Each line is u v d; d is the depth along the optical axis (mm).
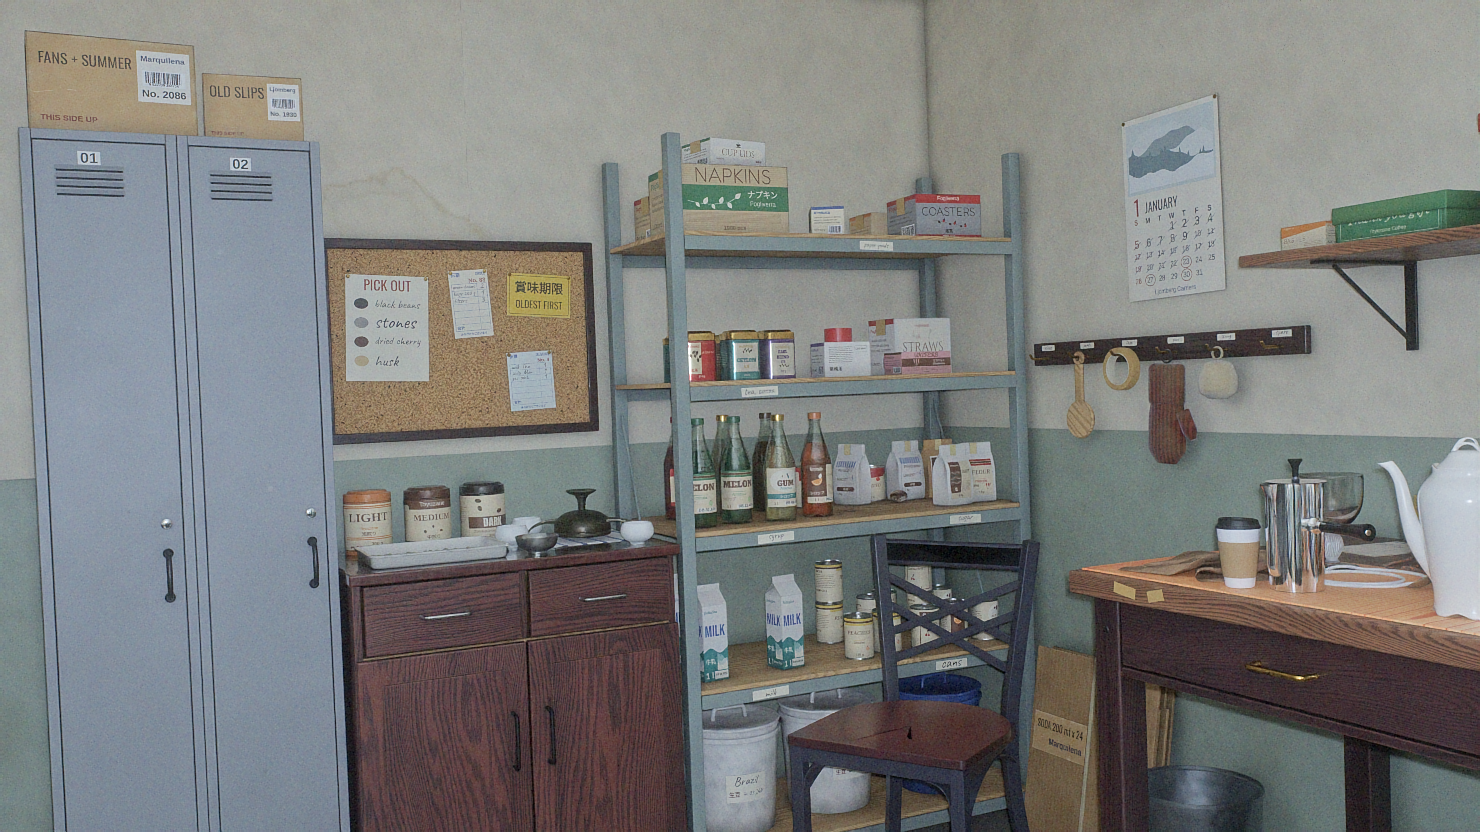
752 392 3078
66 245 2486
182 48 2636
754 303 3588
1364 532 1799
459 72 3212
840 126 3711
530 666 2826
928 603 3462
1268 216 2734
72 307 2492
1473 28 2309
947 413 3820
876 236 3238
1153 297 3040
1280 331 2691
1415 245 2095
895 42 3794
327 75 3069
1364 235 2214
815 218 3226
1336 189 2581
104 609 2520
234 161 2621
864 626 3299
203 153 2595
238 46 2980
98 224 2511
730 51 3550
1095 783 3149
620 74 3405
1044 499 3435
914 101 3825
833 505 3558
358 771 2697
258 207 2643
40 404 2468
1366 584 1939
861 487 3538
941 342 3640
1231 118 2812
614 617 2917
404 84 3151
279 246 2662
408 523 3040
